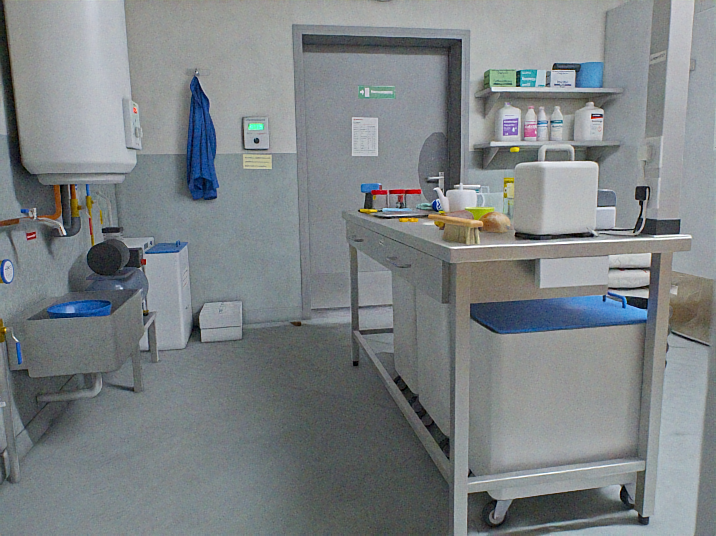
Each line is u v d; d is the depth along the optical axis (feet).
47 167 6.964
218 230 12.878
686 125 11.098
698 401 8.286
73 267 9.280
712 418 1.336
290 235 13.211
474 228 4.677
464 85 13.430
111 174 7.417
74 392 7.608
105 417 8.125
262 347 11.387
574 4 13.664
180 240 12.752
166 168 12.458
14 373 6.884
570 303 5.915
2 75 6.948
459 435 4.850
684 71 4.708
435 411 6.876
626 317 5.295
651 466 5.289
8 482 6.397
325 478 6.352
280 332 12.483
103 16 6.989
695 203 10.965
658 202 4.826
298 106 12.772
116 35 7.204
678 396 8.486
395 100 14.031
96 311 6.925
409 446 7.070
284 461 6.754
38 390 7.593
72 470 6.638
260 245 13.113
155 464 6.742
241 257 13.072
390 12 12.862
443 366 6.458
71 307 7.386
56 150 6.880
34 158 6.941
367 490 6.091
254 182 12.867
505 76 12.905
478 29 13.310
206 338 11.813
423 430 6.015
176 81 12.222
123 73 7.368
